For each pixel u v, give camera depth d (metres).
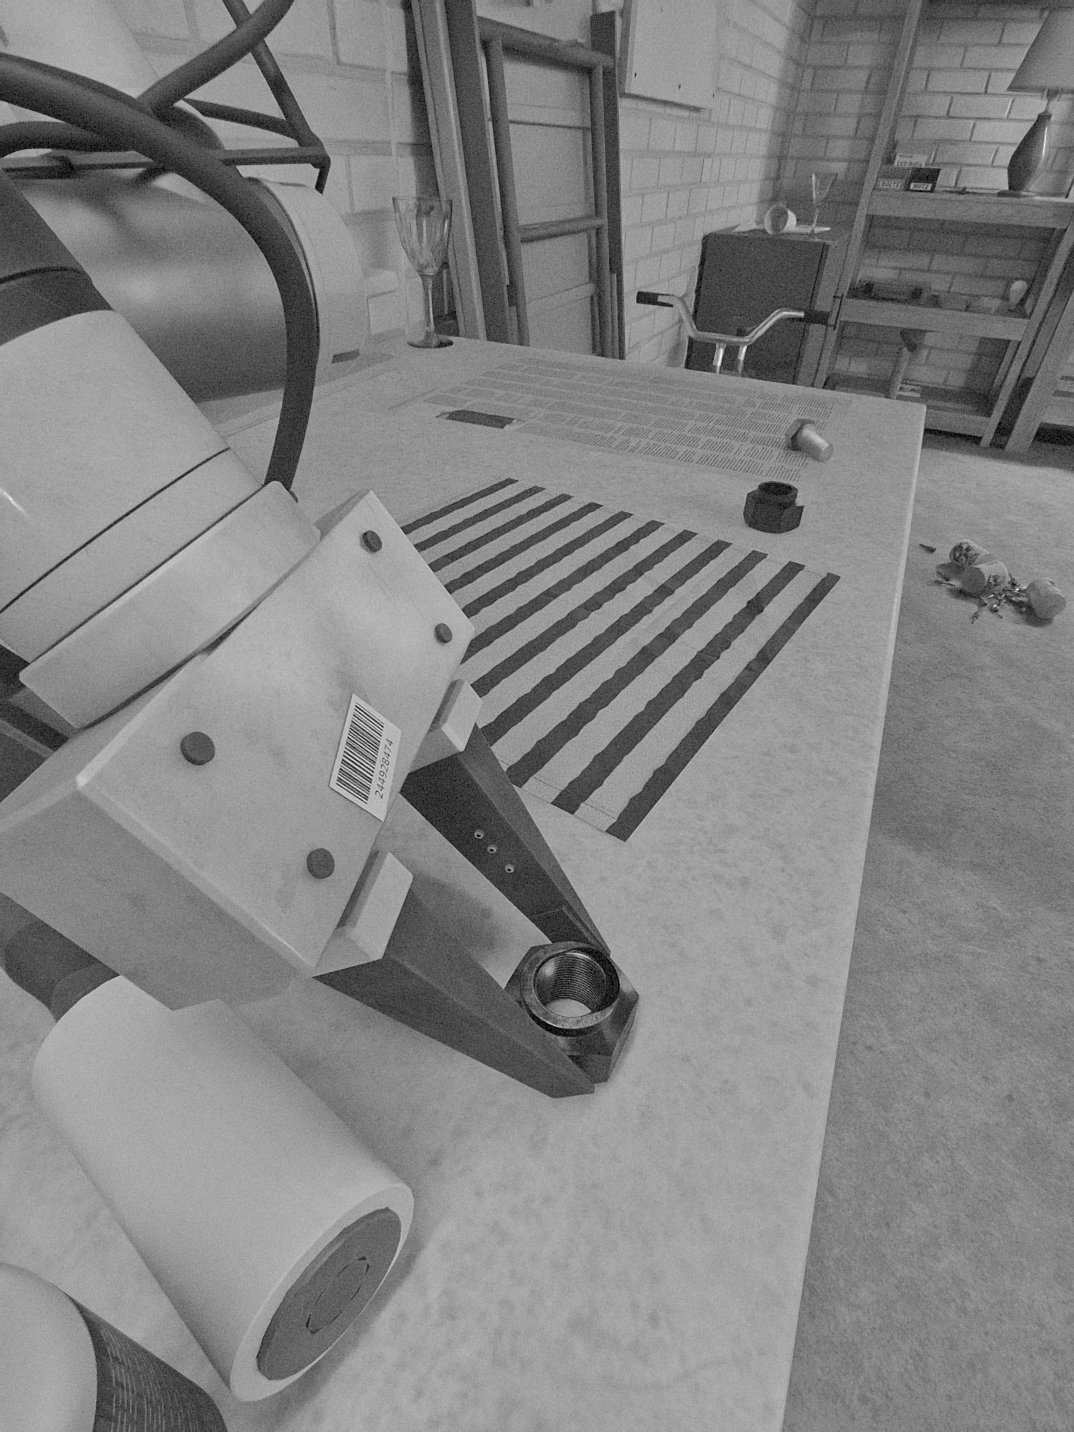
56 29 0.223
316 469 0.661
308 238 0.233
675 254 2.258
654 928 0.289
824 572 0.536
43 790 0.121
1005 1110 0.966
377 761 0.171
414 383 0.899
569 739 0.376
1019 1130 0.947
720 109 2.255
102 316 0.135
